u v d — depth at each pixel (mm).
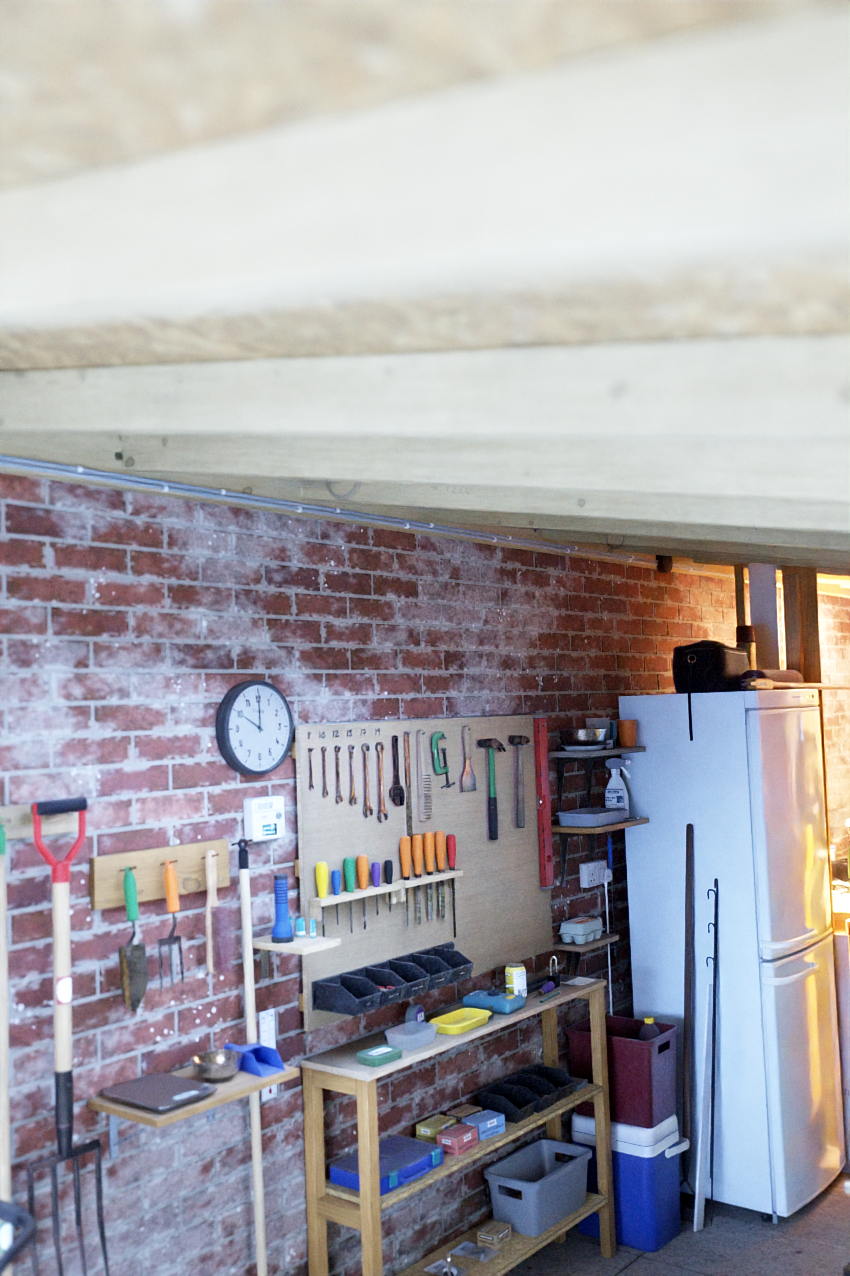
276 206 752
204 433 1753
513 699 4117
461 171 660
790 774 4311
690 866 4288
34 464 2623
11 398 2028
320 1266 3149
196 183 801
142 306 866
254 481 3154
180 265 810
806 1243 3971
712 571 5336
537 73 631
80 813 2636
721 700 4265
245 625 3159
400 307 1234
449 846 3668
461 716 3882
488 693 4009
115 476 2788
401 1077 3524
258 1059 2913
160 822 2898
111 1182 2714
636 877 4459
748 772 4198
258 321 1387
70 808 2605
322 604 3398
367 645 3542
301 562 3342
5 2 619
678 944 4344
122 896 2768
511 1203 3685
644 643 4889
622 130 596
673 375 1247
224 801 3059
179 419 1748
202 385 1718
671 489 1915
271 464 2498
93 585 2789
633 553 4769
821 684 4722
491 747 3865
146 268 833
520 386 1368
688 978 4248
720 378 1213
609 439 1333
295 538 3334
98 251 869
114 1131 2723
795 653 4825
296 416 1596
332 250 720
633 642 4816
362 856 3346
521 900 4001
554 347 1342
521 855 4020
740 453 1843
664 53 582
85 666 2758
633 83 593
